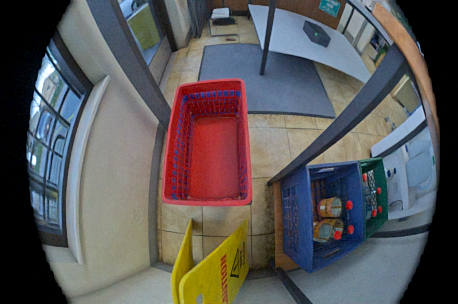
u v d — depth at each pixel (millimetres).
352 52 1060
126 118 491
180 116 555
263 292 416
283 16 1148
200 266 211
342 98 1032
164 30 946
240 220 739
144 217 605
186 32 1167
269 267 645
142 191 620
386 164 580
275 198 639
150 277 431
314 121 933
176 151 518
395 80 52
